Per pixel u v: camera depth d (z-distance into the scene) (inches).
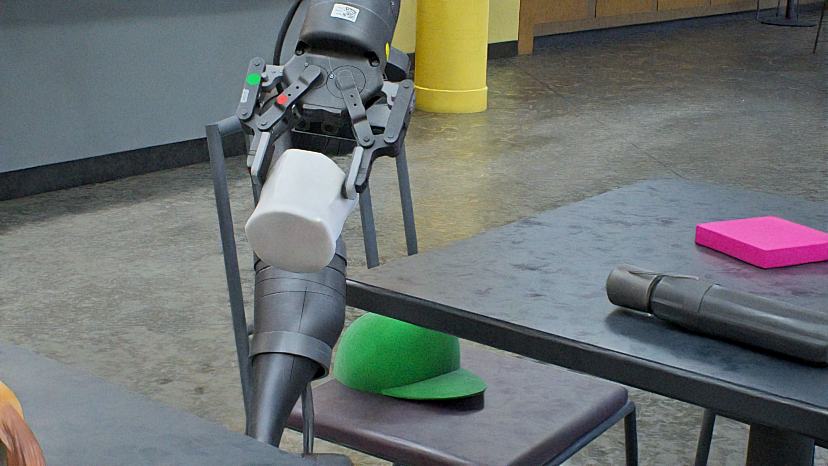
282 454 37.49
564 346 48.22
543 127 259.34
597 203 69.78
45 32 184.33
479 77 274.24
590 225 65.01
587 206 69.02
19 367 43.57
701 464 75.69
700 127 265.10
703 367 45.57
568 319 50.34
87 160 196.82
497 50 367.24
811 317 45.62
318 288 48.50
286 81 40.19
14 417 29.07
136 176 204.34
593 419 69.80
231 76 215.52
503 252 59.57
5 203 184.58
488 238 61.93
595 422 70.09
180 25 204.44
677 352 47.01
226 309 140.98
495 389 72.27
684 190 73.60
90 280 149.81
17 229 170.91
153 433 38.64
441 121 262.60
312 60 40.35
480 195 198.54
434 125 257.78
